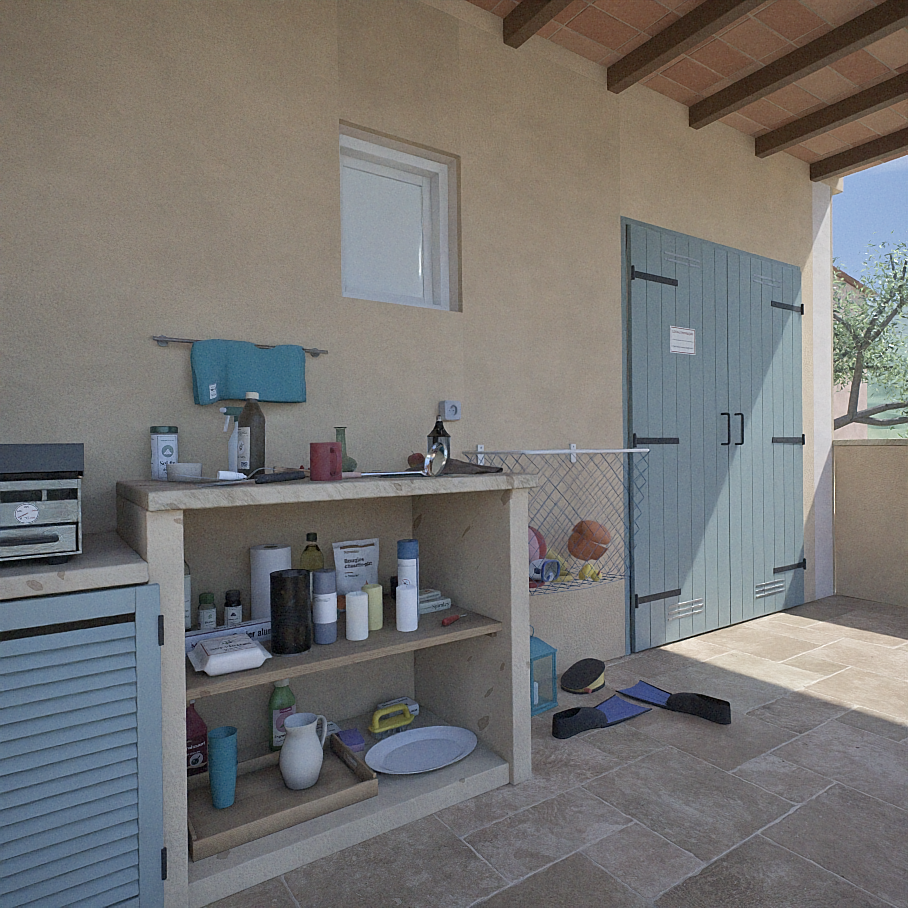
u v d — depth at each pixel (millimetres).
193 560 1850
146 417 1780
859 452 3898
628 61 2736
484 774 1764
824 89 3039
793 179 3744
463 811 1678
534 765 1914
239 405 1924
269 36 1979
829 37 2616
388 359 2214
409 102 2264
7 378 1601
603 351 2830
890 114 3282
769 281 3548
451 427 2365
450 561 2056
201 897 1341
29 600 1136
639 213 2968
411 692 2266
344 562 2032
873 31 2481
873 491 3837
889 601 3776
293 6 2023
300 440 2033
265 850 1434
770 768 1882
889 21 2435
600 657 2817
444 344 2347
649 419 2966
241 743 1928
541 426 2620
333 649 1599
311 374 2054
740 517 3387
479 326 2439
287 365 1941
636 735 2103
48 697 1150
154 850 1250
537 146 2608
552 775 1855
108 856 1206
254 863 1404
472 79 2421
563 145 2691
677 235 3125
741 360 3393
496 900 1349
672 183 3106
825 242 3960
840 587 4003
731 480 3340
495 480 1724
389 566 2216
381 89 2200
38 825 1147
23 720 1130
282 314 2000
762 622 3415
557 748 2019
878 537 3818
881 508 3802
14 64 1611
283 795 1640
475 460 2428
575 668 2584
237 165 1923
